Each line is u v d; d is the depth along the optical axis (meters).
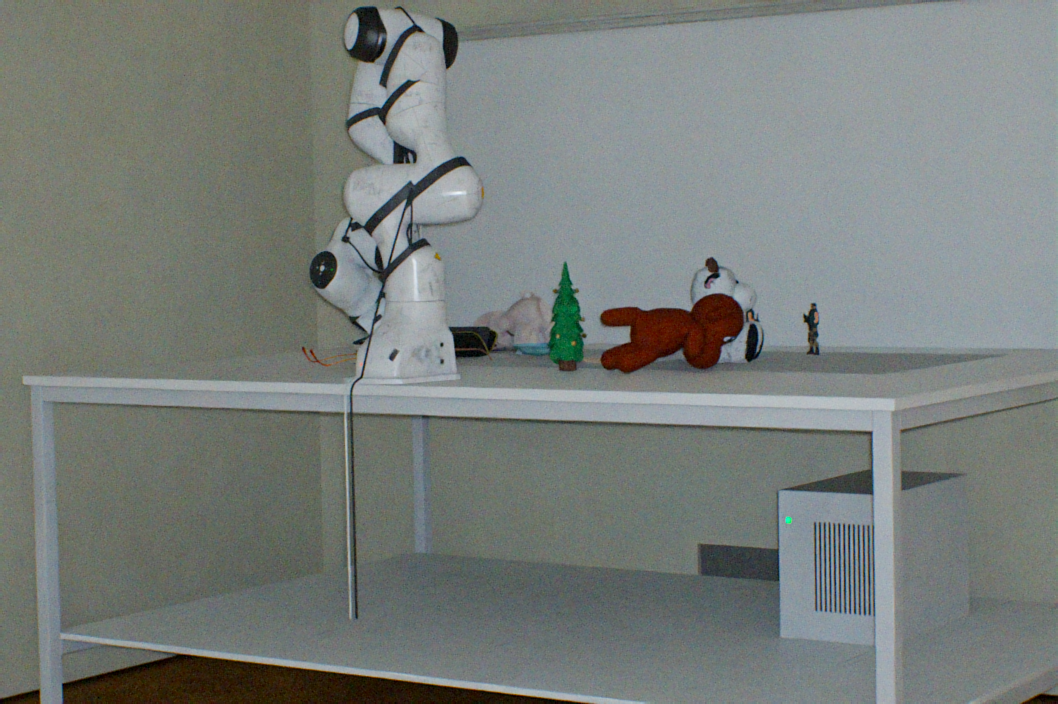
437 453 5.586
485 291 5.307
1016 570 4.728
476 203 3.954
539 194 5.204
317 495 5.794
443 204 3.937
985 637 4.139
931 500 4.226
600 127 5.098
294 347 5.710
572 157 5.146
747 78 4.875
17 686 4.930
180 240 5.351
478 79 5.285
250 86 5.556
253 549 5.585
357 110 4.166
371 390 3.864
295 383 3.962
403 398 3.838
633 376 3.938
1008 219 4.551
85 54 5.081
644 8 5.173
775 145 4.845
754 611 4.475
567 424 5.358
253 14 5.563
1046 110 4.492
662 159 5.009
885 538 3.333
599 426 5.307
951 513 4.306
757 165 4.873
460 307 5.352
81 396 4.283
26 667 4.951
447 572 5.081
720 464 5.124
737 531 5.108
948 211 4.624
